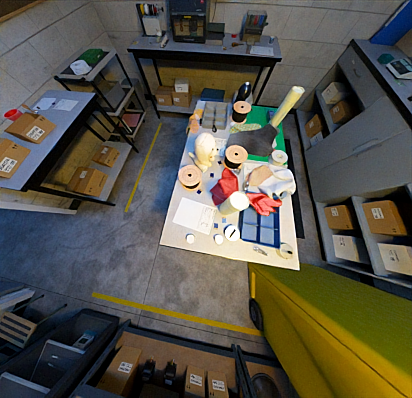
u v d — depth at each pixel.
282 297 0.654
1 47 0.731
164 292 1.087
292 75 1.484
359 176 0.932
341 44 1.172
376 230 0.841
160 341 0.877
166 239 0.471
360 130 0.968
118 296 1.078
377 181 0.823
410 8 0.864
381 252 0.812
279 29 1.159
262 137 0.656
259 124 0.699
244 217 0.495
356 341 0.338
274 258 0.441
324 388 0.419
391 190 0.796
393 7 0.924
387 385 0.267
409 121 0.707
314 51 1.255
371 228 0.869
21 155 0.688
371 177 0.859
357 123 0.996
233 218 0.498
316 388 0.446
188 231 0.481
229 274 1.134
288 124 1.870
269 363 0.836
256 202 0.486
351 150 1.015
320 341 0.443
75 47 1.119
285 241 0.462
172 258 1.191
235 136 0.652
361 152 0.920
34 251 1.224
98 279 1.129
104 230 1.299
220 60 1.130
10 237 1.278
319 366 0.447
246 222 0.487
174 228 0.486
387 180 0.775
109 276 1.137
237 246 0.458
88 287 1.105
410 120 0.703
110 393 0.566
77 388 0.559
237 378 0.799
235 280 1.115
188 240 0.450
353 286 0.701
